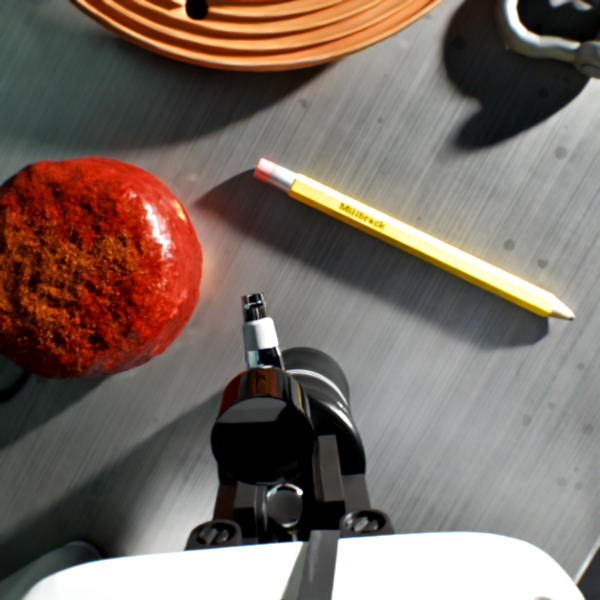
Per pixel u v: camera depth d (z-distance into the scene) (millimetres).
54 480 342
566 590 116
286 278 334
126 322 276
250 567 125
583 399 334
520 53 319
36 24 329
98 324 275
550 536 339
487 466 337
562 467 336
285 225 332
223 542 162
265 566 125
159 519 342
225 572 124
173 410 339
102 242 273
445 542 129
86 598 121
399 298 333
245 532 171
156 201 284
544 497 338
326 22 306
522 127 327
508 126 327
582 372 333
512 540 128
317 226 332
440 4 324
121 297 275
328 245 332
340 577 120
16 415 341
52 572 295
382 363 335
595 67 309
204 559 129
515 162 328
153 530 343
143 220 274
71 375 282
